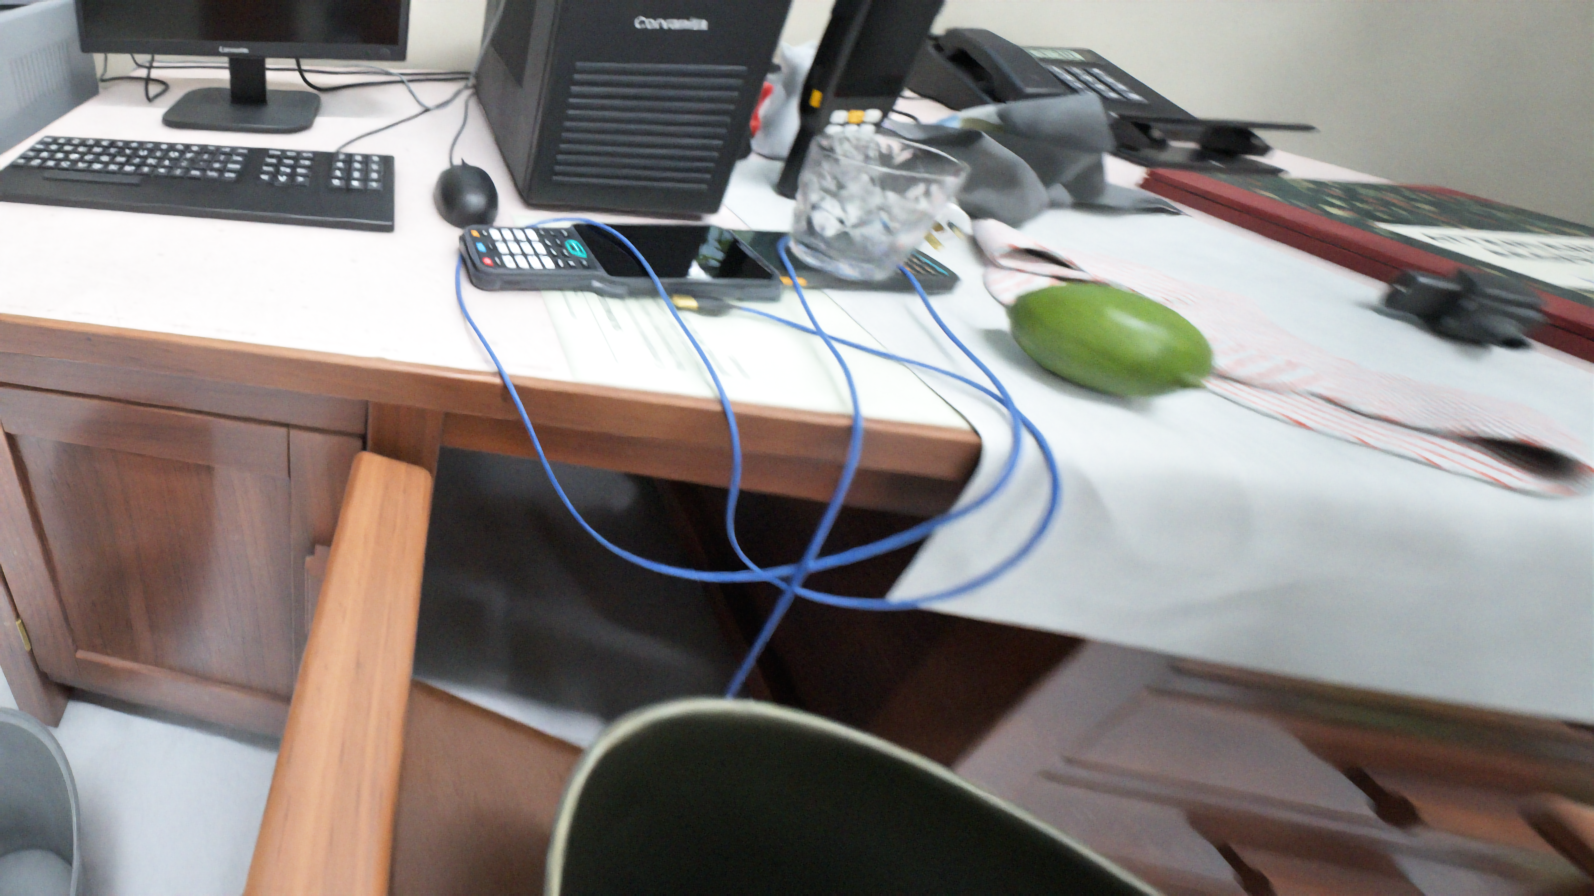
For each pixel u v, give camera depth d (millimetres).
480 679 806
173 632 620
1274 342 355
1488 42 761
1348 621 300
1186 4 803
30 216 551
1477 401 303
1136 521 301
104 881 644
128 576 590
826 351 366
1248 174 581
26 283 451
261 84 824
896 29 477
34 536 579
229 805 697
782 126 627
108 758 738
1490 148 806
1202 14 804
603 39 465
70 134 755
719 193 499
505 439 409
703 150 486
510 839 370
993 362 353
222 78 994
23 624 662
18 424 506
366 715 264
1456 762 366
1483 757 361
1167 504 294
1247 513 287
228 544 533
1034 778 444
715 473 387
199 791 709
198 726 765
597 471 1098
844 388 338
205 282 447
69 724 770
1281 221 470
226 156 625
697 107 472
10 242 508
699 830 228
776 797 215
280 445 453
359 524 346
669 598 895
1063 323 325
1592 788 355
